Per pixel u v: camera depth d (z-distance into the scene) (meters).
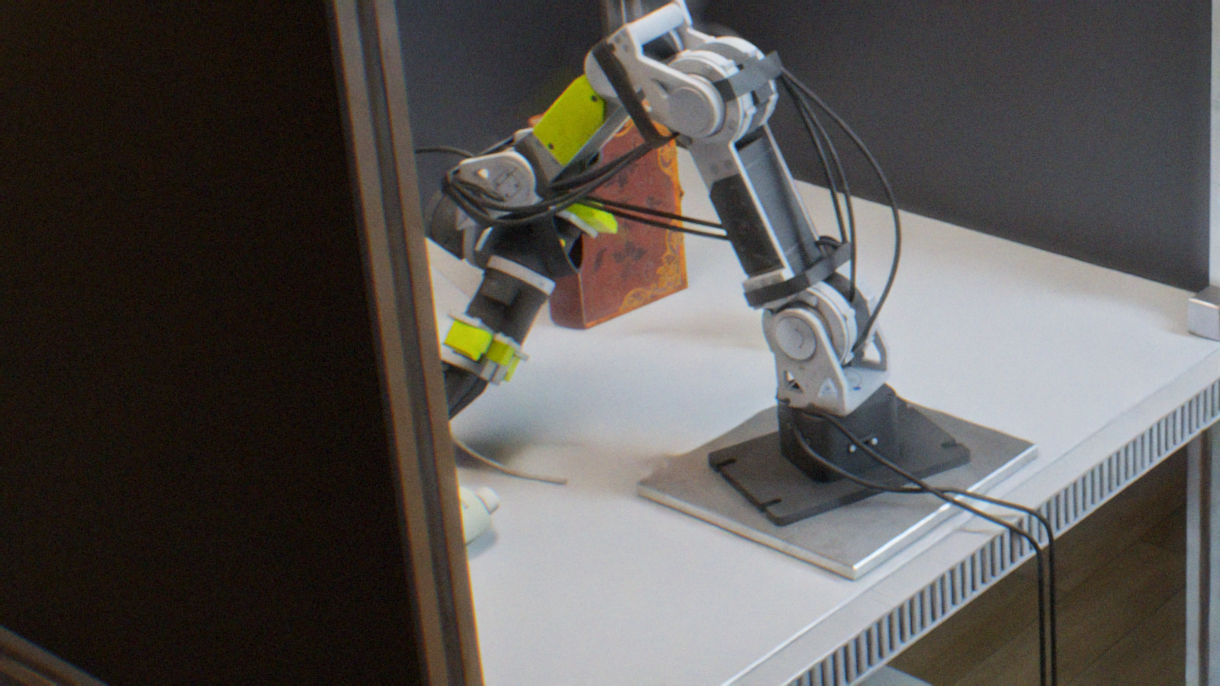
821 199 2.430
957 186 2.345
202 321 1.374
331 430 1.329
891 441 1.847
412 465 1.320
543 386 2.027
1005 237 2.329
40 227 1.451
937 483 1.840
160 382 1.426
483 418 1.972
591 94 1.795
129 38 1.321
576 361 2.073
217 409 1.396
